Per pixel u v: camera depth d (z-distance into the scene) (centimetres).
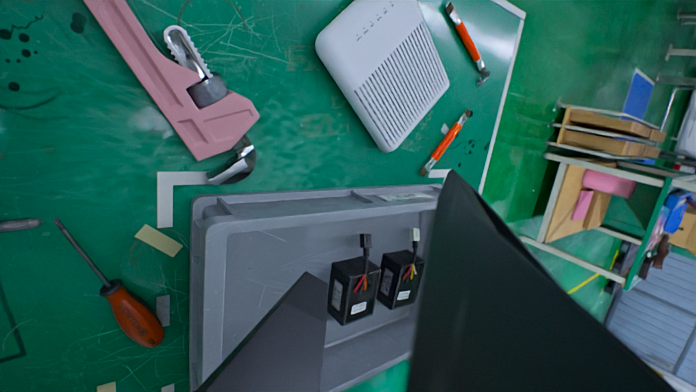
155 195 29.3
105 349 30.3
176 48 25.5
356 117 40.3
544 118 242.3
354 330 50.8
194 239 31.3
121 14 22.7
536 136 242.6
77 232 26.4
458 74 49.3
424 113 43.1
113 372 31.3
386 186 45.7
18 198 23.5
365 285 43.1
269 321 10.7
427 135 49.1
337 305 43.2
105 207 27.2
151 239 30.1
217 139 29.2
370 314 45.6
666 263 606.8
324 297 12.5
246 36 30.1
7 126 22.0
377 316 53.3
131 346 31.7
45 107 23.0
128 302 28.5
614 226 334.5
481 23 49.1
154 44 26.1
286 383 10.2
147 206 29.2
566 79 246.3
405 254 50.7
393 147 41.5
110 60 24.6
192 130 28.1
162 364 34.2
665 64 405.8
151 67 25.0
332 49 32.6
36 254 25.1
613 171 222.9
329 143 39.1
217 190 32.7
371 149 43.3
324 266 43.2
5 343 25.2
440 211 6.9
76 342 28.6
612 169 223.3
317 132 37.7
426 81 41.5
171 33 24.9
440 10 43.5
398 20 36.2
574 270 411.8
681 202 210.7
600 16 252.3
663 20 353.1
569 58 239.8
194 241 31.4
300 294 11.9
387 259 48.8
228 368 9.3
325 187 40.6
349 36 33.2
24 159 23.1
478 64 50.2
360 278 42.6
